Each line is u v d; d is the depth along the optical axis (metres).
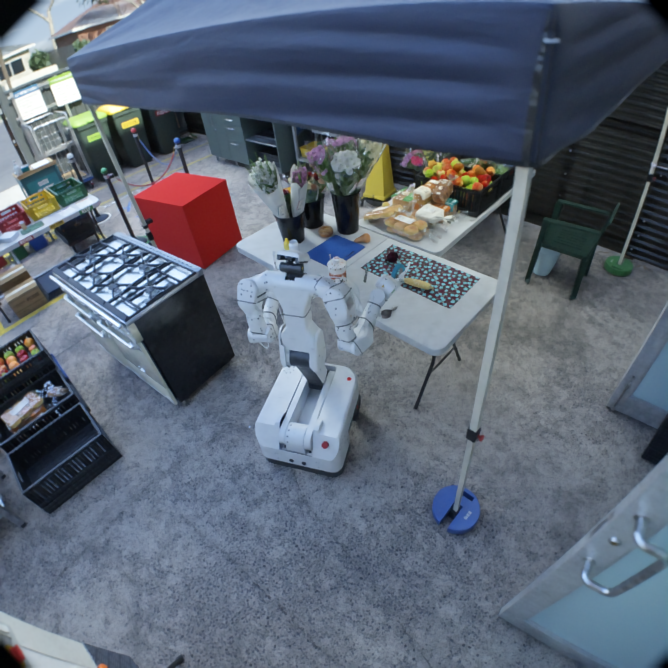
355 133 1.046
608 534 0.930
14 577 2.013
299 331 1.990
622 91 1.086
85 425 2.669
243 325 3.444
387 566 2.007
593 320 3.153
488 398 2.704
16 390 2.656
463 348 3.051
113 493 2.399
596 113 0.939
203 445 2.614
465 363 2.942
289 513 2.250
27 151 5.862
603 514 2.071
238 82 1.249
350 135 1.060
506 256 0.992
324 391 2.383
